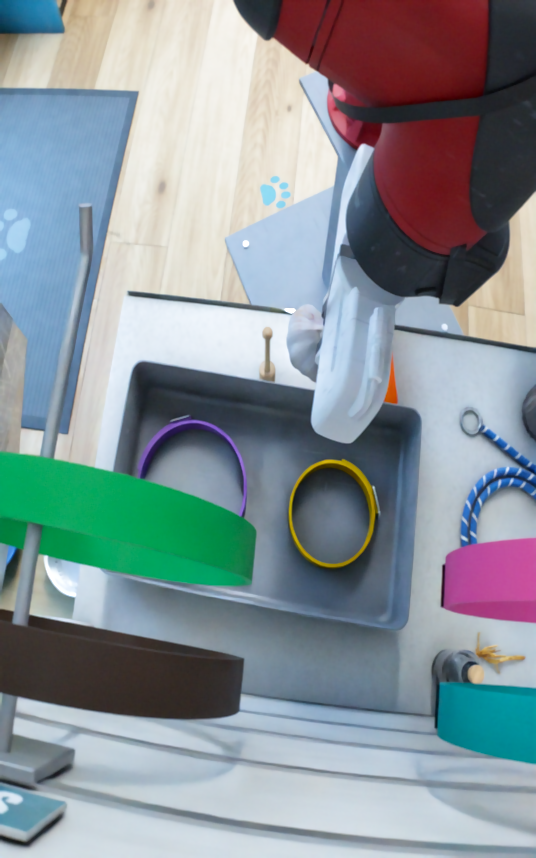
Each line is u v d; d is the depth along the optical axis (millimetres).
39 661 184
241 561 246
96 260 1641
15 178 1722
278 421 679
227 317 716
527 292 1618
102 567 345
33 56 1863
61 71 1840
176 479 663
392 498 656
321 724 447
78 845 136
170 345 707
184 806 186
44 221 1679
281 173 1718
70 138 1757
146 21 1893
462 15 227
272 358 702
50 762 183
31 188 1711
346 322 402
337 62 256
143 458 647
